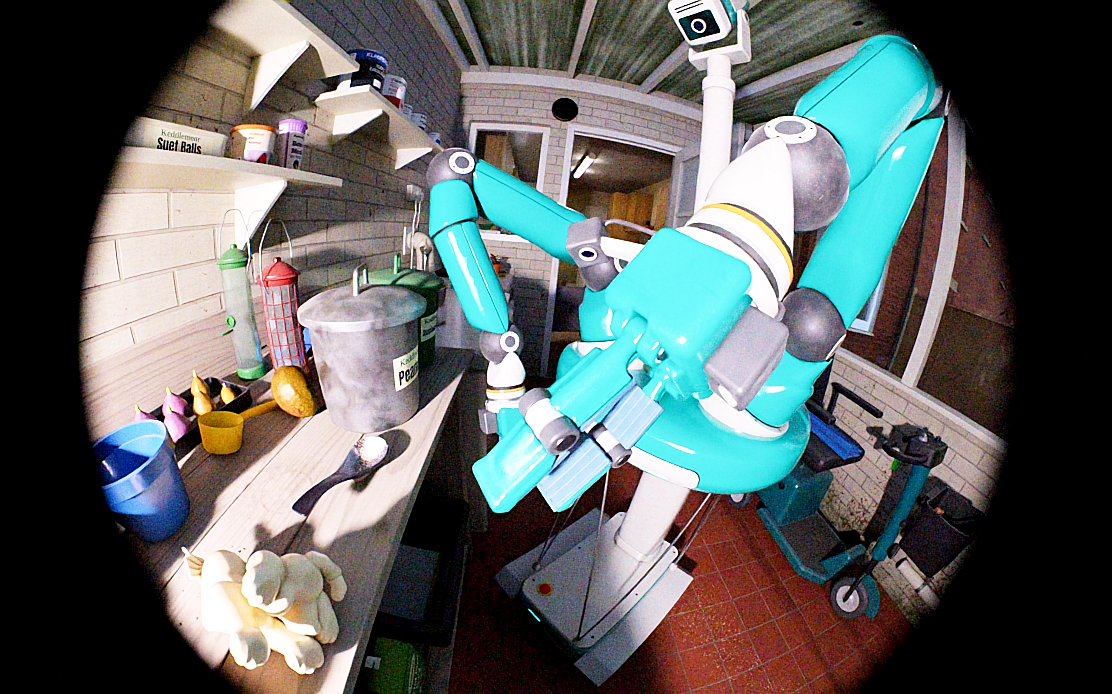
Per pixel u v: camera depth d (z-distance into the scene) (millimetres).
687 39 317
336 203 815
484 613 775
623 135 1970
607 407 117
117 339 179
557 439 108
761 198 107
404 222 1430
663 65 1355
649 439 391
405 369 411
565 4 927
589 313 576
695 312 102
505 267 2290
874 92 81
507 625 743
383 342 364
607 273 553
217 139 242
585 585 750
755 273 103
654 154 3159
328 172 725
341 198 837
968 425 463
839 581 665
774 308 110
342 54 398
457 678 534
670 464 374
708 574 944
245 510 205
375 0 552
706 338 102
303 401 369
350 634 141
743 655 577
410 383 431
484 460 131
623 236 5513
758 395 352
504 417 452
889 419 889
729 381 103
